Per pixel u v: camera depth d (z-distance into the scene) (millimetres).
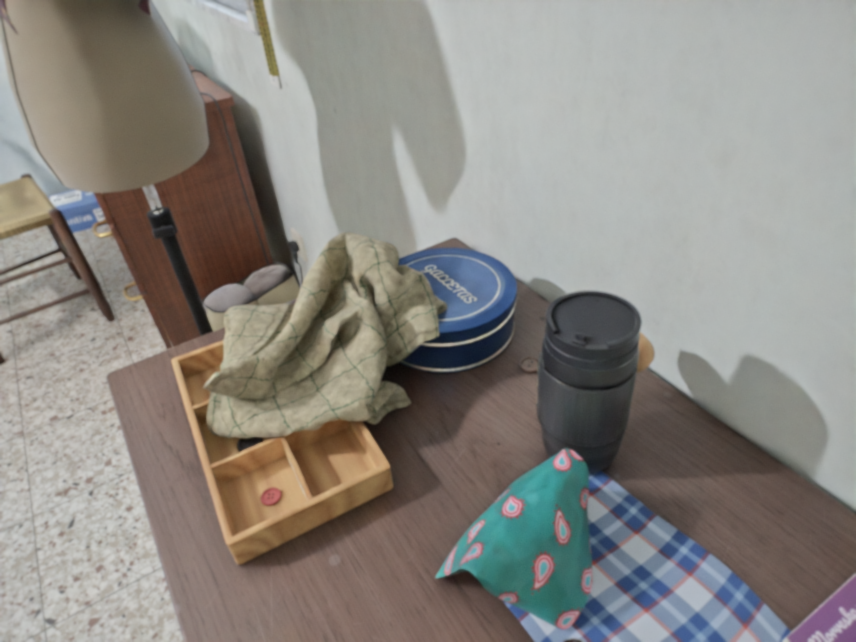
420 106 873
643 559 475
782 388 530
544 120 658
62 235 1832
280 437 560
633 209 597
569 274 728
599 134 597
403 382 655
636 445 567
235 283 1849
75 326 2056
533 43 625
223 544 509
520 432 588
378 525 515
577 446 510
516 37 644
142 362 709
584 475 467
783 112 436
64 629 1218
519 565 416
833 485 525
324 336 602
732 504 511
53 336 2018
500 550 415
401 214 1079
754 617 435
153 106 833
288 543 506
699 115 495
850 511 499
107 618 1231
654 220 580
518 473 549
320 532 513
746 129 465
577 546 447
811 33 400
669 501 517
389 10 842
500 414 609
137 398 660
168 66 858
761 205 479
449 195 903
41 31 752
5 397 1788
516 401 622
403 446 583
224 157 1630
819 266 458
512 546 418
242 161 1664
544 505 440
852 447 495
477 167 808
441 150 871
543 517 435
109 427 1664
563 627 432
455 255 737
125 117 810
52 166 863
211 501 545
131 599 1260
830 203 433
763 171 466
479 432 591
